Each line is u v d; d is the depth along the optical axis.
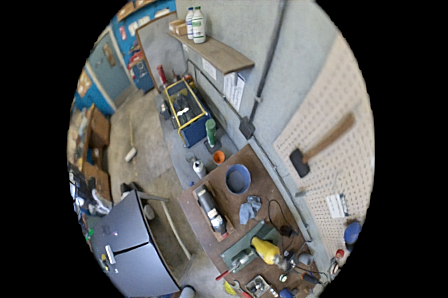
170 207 1.411
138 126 1.931
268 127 0.548
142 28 0.578
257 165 0.757
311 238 0.433
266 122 0.545
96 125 1.255
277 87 0.375
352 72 0.070
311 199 0.384
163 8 1.179
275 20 0.191
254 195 0.682
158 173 1.589
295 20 0.147
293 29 0.175
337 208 0.226
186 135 0.899
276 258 0.280
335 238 0.225
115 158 1.638
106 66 1.156
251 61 0.408
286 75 0.307
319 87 0.197
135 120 1.998
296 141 0.379
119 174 1.521
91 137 1.158
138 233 0.595
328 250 0.267
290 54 0.244
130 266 0.440
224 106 0.920
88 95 0.972
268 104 0.471
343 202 0.193
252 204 0.644
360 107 0.082
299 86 0.281
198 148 1.082
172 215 1.370
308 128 0.299
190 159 1.017
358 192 0.120
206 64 0.814
